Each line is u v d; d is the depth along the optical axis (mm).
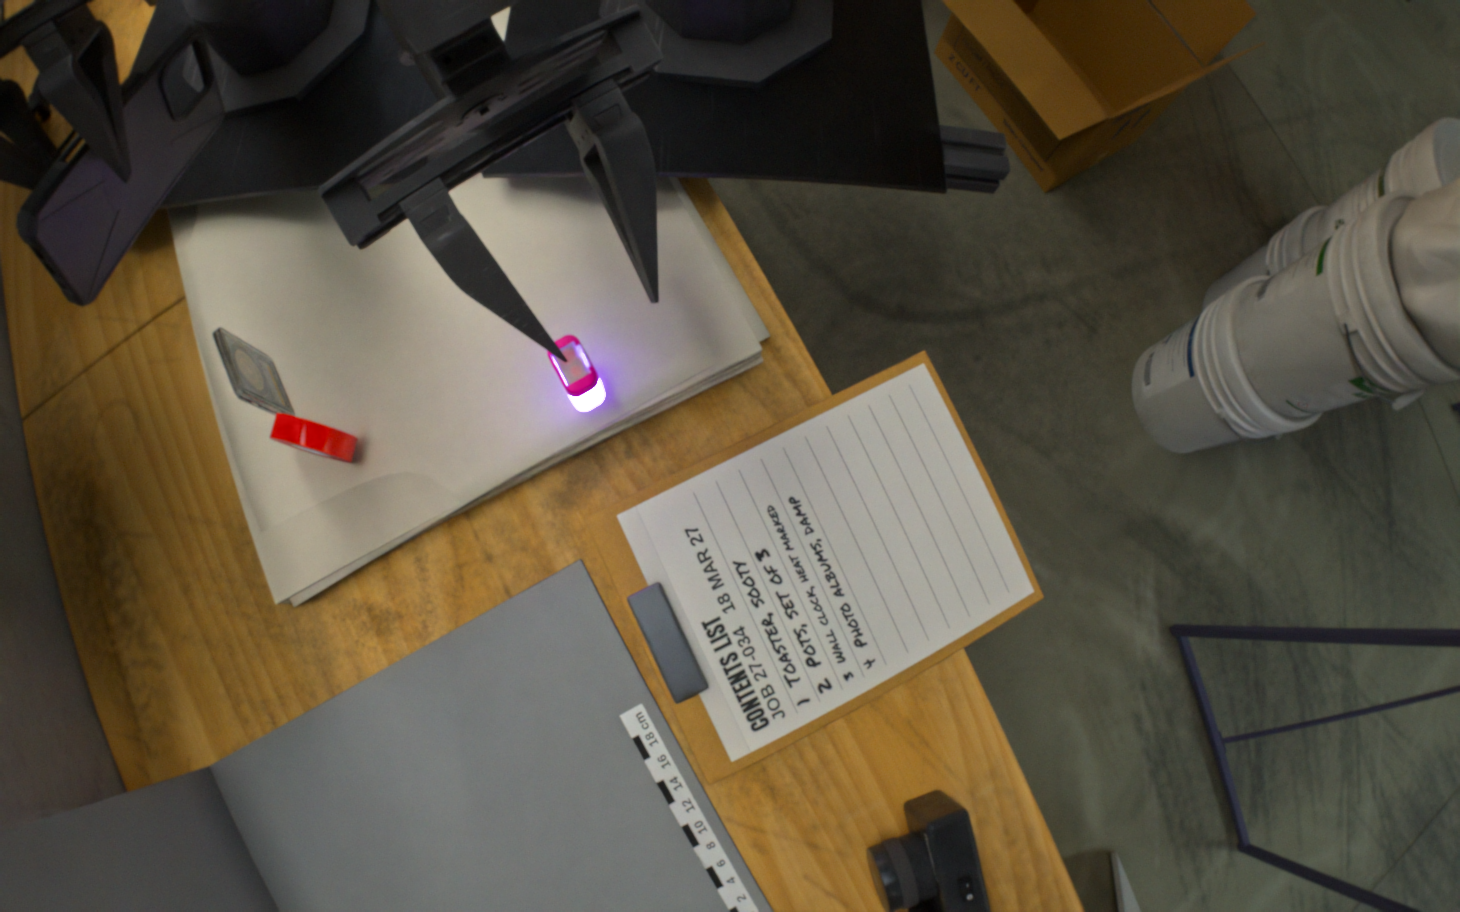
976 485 583
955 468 584
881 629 564
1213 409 1229
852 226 1545
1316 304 913
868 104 557
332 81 557
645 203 292
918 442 587
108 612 557
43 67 216
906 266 1533
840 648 561
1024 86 1224
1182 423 1353
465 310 573
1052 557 1441
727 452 585
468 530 576
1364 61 1716
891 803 547
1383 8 1772
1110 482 1468
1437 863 1317
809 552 572
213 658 554
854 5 575
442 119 258
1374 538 1458
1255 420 1145
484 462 554
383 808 534
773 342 603
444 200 265
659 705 558
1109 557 1443
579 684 553
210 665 553
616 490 583
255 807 530
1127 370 1509
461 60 237
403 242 582
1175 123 1624
